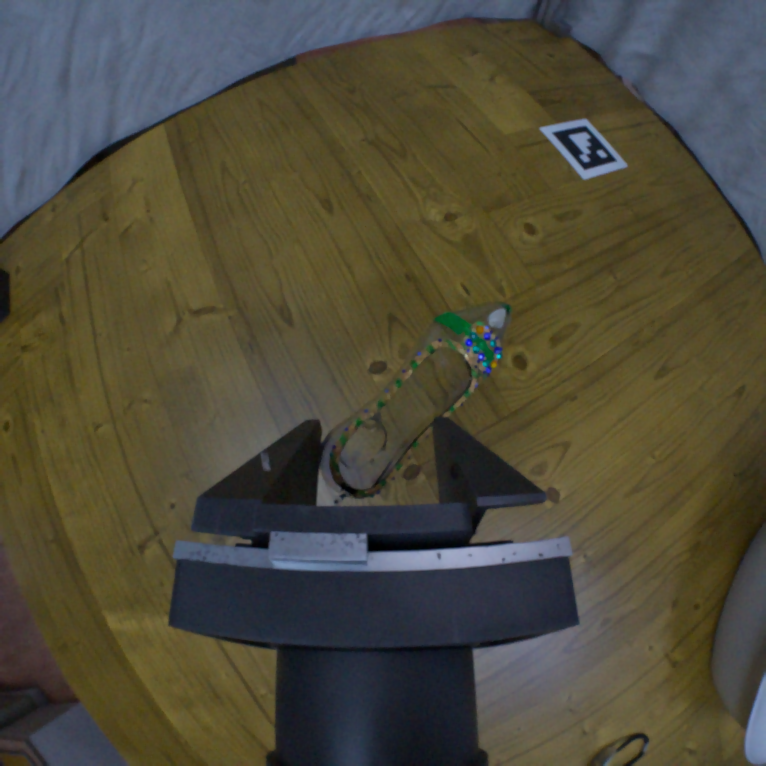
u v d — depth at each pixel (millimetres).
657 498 313
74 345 326
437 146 382
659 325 348
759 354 349
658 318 350
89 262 345
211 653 273
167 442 311
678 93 369
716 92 311
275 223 356
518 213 367
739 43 221
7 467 294
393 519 90
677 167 401
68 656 255
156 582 284
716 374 340
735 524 307
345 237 354
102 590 278
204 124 387
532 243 360
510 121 396
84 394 316
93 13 194
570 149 391
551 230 364
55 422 309
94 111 321
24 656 820
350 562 84
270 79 405
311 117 388
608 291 353
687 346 345
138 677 260
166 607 280
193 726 252
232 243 351
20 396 312
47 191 354
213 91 396
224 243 351
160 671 264
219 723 255
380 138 382
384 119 389
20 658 813
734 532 305
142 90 332
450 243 356
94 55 246
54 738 525
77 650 258
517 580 83
